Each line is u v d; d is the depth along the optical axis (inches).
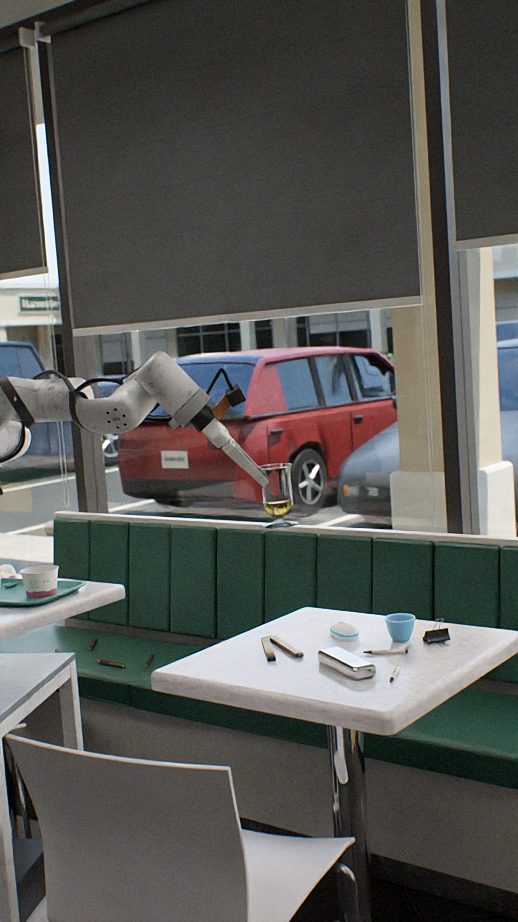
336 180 122.03
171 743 123.39
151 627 143.01
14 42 149.69
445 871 102.50
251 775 116.36
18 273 156.96
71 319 152.86
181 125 135.13
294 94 124.17
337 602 124.57
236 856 65.06
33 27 149.94
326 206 123.30
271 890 73.72
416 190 115.99
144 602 143.77
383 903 104.61
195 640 141.62
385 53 116.31
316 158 123.31
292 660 85.69
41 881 92.88
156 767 64.11
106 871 69.74
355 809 87.44
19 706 84.31
